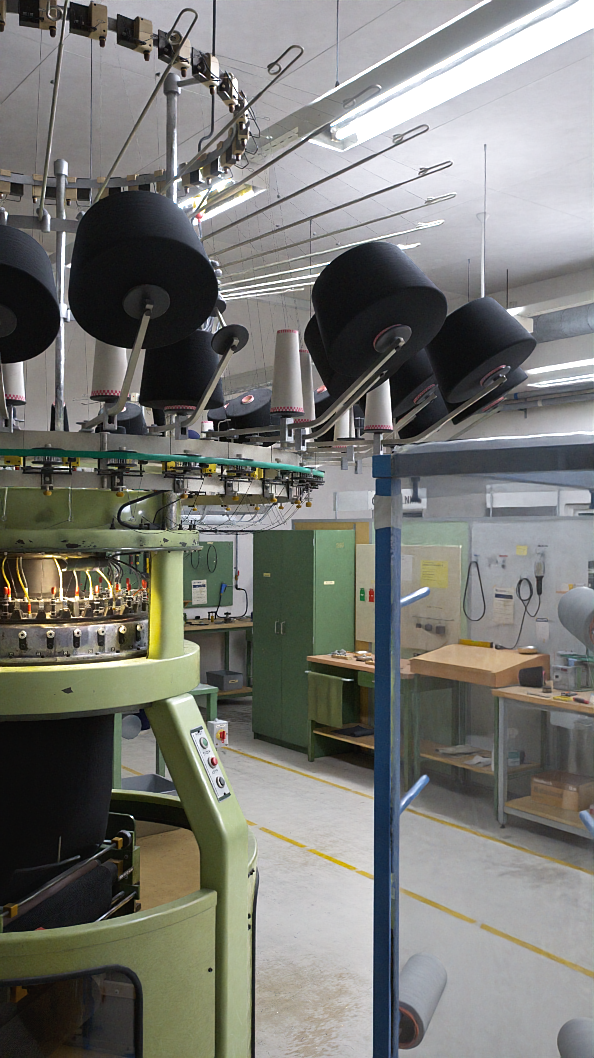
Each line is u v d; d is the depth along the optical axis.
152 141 6.758
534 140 6.707
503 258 9.592
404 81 2.923
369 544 8.007
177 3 4.990
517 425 10.689
